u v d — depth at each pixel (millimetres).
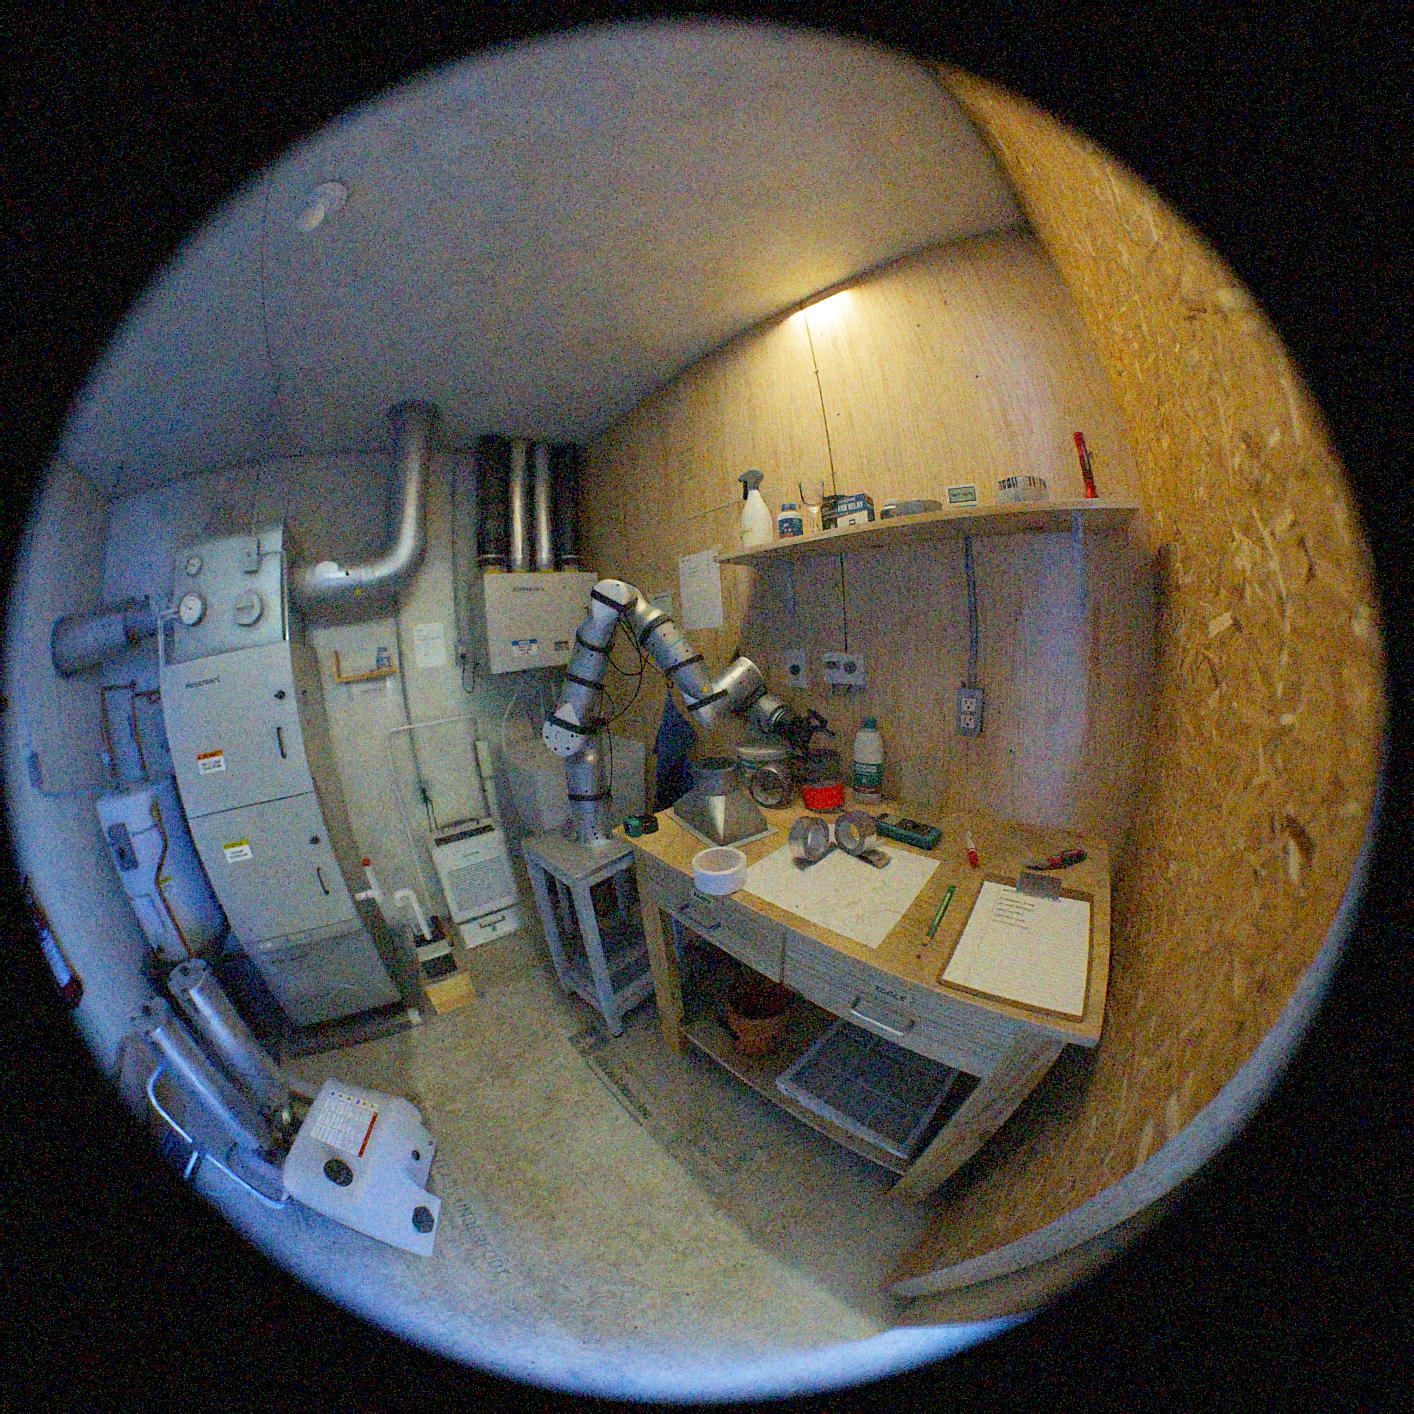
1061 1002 301
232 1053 320
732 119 216
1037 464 606
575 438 1803
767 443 1133
